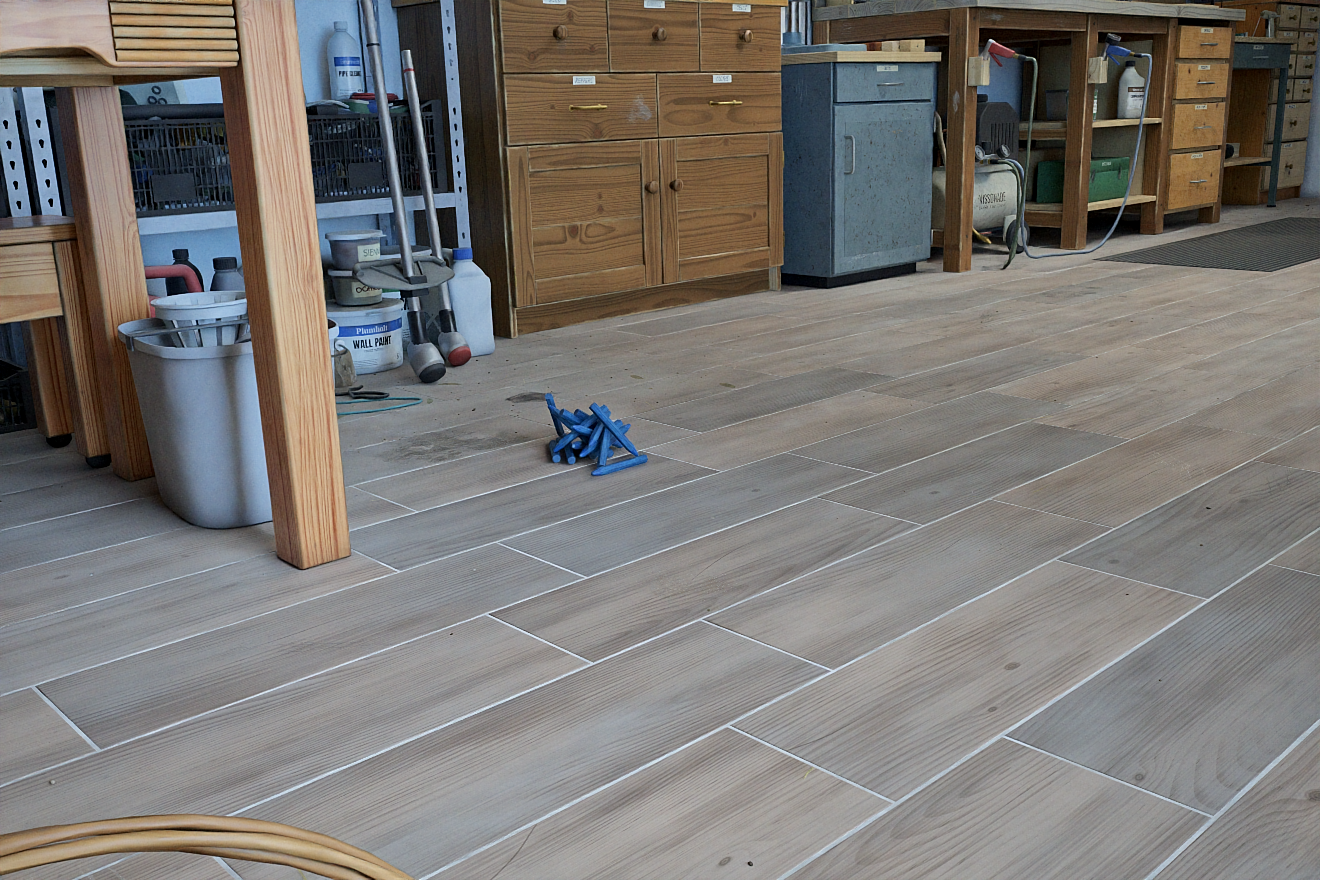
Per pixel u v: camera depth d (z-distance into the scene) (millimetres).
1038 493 1835
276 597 1530
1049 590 1474
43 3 1305
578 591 1518
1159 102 4989
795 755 1120
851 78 3767
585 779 1090
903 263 4131
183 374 1709
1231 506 1750
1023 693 1222
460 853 987
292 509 1597
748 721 1184
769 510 1798
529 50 3091
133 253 1981
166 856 996
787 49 3987
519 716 1208
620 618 1433
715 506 1824
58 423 2259
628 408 2439
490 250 3218
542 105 3146
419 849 994
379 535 1745
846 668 1288
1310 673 1244
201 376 1707
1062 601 1441
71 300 2042
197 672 1328
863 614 1422
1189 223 5514
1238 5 6141
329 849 407
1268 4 6039
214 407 1725
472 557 1646
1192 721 1157
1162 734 1135
